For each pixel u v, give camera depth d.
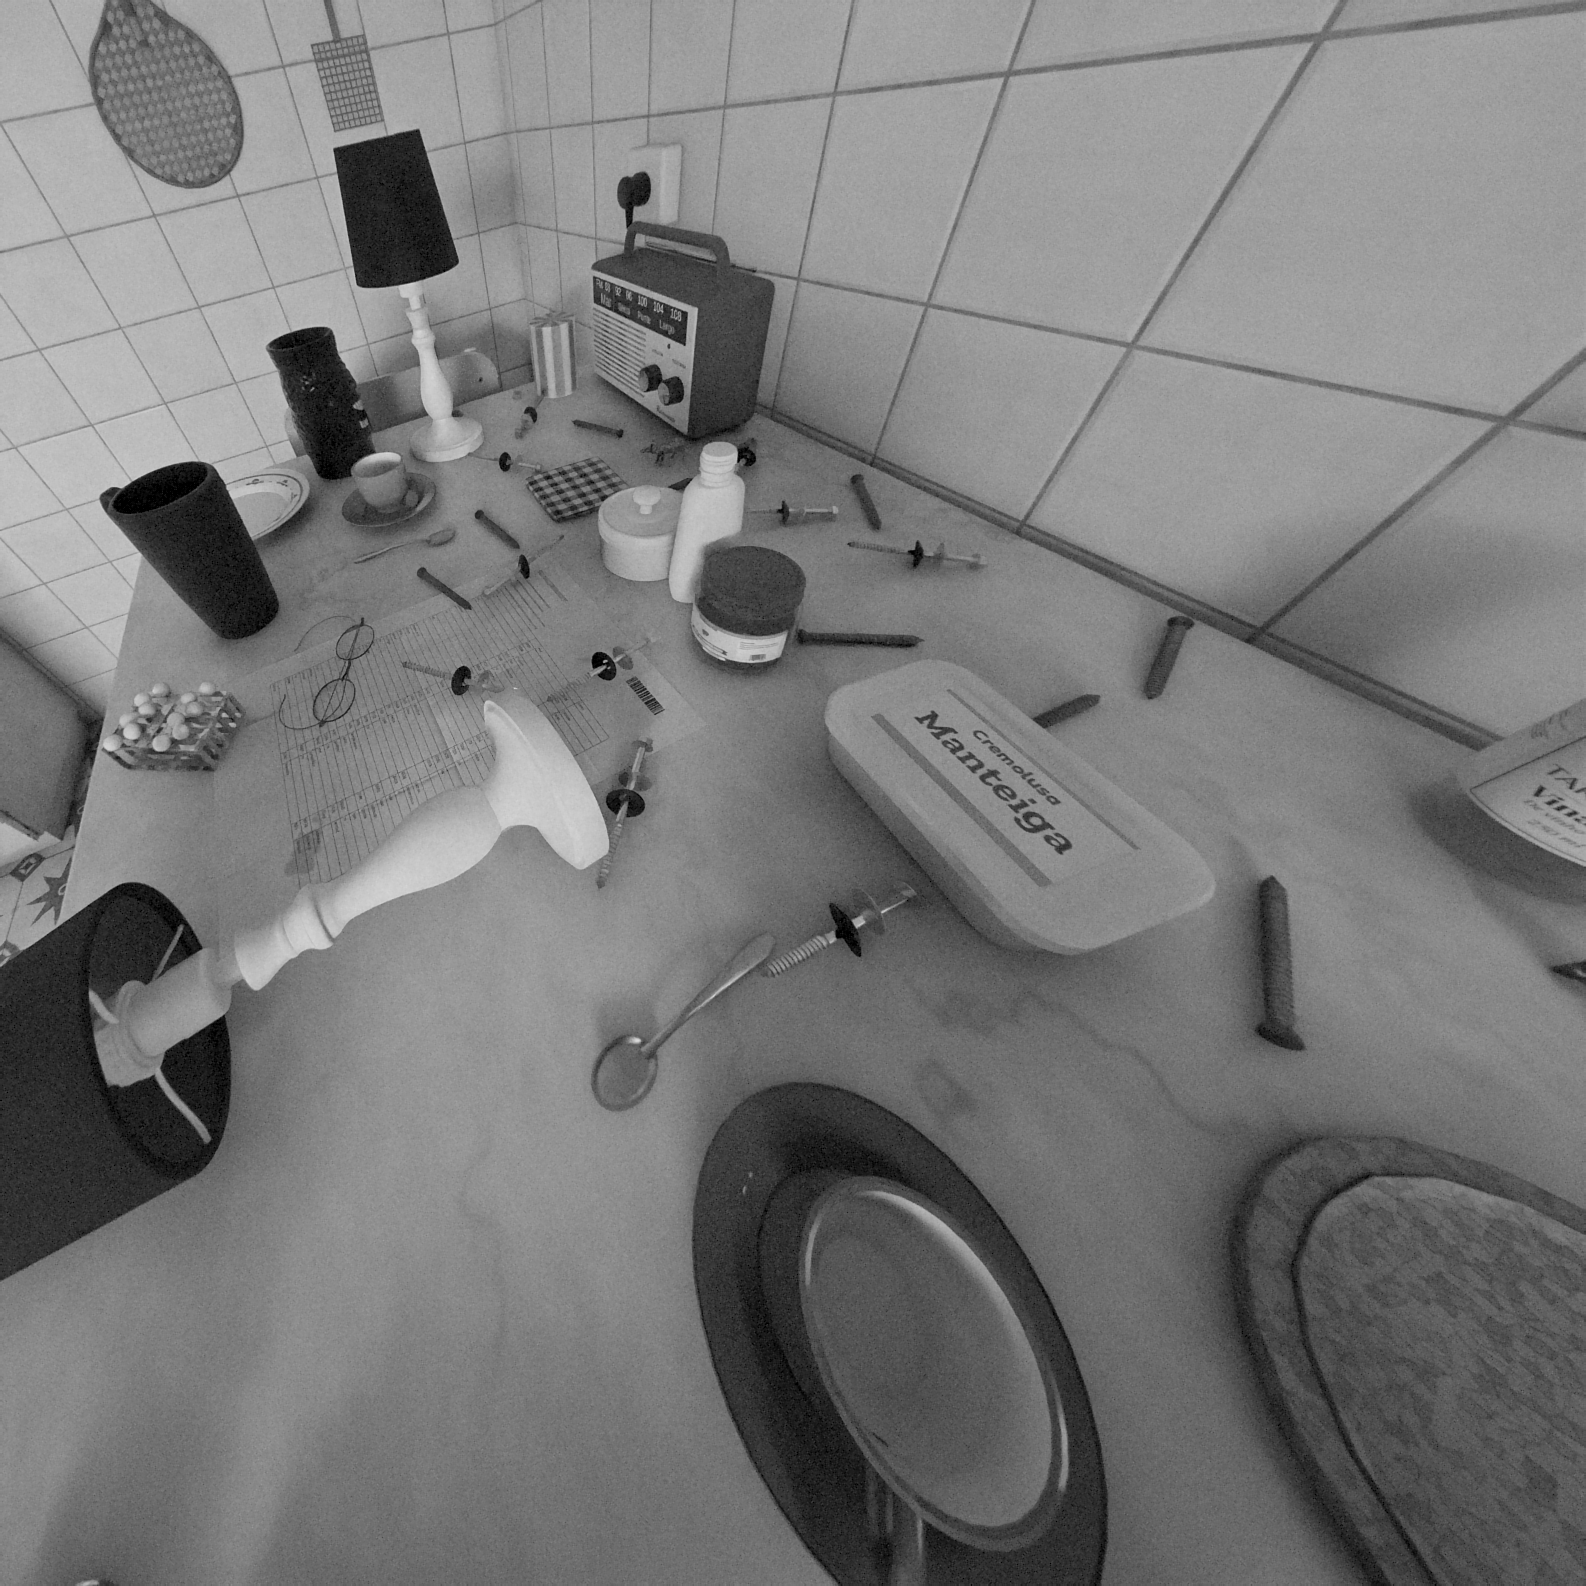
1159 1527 0.156
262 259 1.046
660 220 0.711
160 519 0.408
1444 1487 0.149
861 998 0.251
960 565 0.434
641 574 0.474
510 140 1.062
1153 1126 0.210
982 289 0.437
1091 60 0.341
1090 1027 0.232
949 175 0.430
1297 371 0.312
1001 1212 0.201
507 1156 0.232
